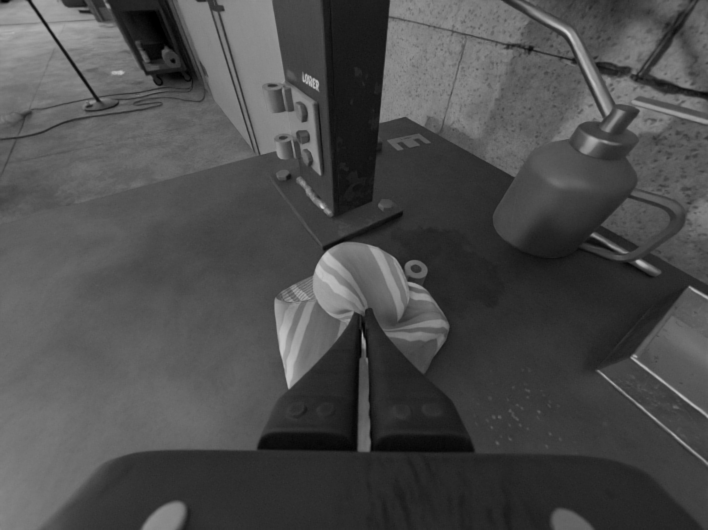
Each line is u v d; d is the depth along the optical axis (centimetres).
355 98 18.8
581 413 15.9
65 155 203.1
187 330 18.9
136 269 22.3
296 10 16.3
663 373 17.3
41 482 13.4
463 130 43.6
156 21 320.1
